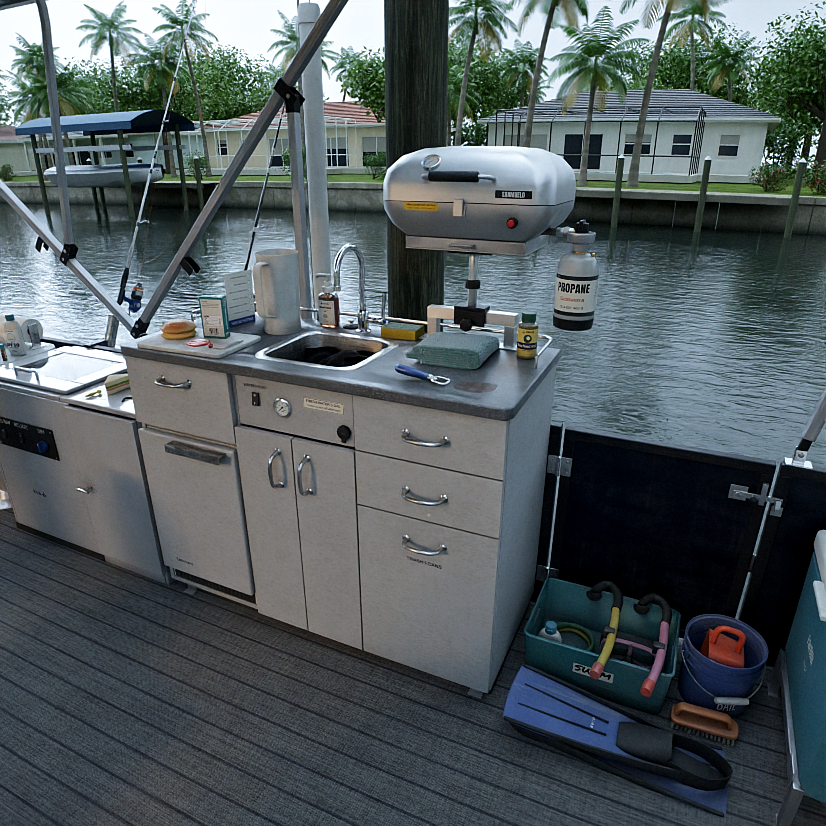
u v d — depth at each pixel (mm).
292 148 1850
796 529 1613
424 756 1539
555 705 1586
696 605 1816
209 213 2067
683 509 1728
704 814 1385
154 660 1833
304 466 1624
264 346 1729
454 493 1451
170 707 1673
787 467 1565
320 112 2178
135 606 2056
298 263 1808
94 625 1968
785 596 1690
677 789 1438
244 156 1930
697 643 1754
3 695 1697
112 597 2097
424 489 1484
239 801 1423
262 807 1411
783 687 1554
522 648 1885
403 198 1567
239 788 1454
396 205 1583
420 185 1536
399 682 1763
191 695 1713
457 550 1509
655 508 1763
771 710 1652
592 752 1476
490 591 1511
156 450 1843
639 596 1887
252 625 1978
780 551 1652
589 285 1432
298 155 1858
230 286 1884
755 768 1490
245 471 1727
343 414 1529
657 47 23547
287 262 1758
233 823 1374
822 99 31333
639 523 1801
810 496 1569
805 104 31981
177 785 1458
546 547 1963
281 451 1640
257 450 1677
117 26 36641
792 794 1299
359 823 1377
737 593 1745
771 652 1767
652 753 1456
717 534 1712
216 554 1900
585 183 25904
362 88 35907
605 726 1543
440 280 2282
